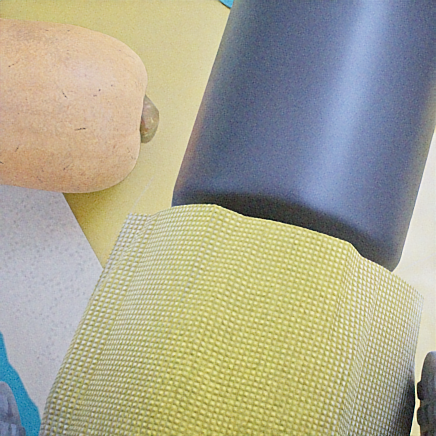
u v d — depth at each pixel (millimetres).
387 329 137
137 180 312
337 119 145
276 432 123
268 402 124
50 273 298
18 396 286
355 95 147
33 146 271
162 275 134
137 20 329
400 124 150
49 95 267
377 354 135
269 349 127
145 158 314
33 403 286
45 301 295
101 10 329
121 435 124
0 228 301
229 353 127
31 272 298
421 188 320
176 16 331
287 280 131
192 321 127
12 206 303
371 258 149
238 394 125
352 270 135
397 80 151
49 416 134
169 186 312
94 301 140
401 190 150
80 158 274
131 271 141
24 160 274
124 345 132
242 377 126
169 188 312
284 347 127
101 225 306
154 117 290
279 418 123
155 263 137
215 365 126
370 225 145
